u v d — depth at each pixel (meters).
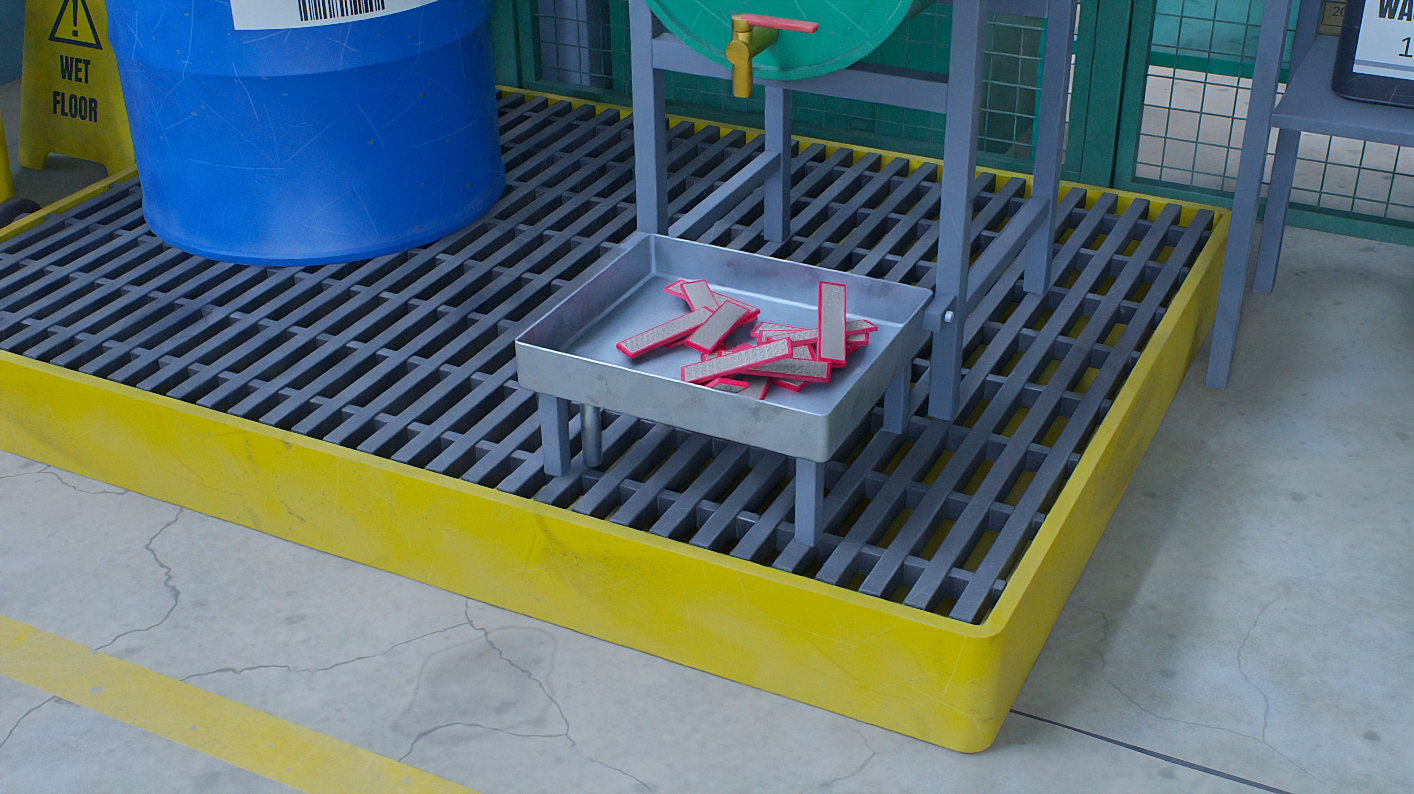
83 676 1.899
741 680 1.866
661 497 1.921
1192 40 2.771
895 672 1.757
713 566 1.806
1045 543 1.826
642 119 2.049
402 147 2.425
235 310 2.336
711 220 2.262
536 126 2.946
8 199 2.783
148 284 2.407
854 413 1.788
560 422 1.917
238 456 2.089
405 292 2.373
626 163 2.776
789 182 2.471
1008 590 1.754
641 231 2.128
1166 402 2.344
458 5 2.425
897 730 1.793
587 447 1.949
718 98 3.118
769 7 1.819
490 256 2.473
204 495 2.157
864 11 1.770
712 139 2.900
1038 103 2.857
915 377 2.193
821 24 1.800
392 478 1.977
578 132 2.901
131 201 2.668
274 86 2.314
